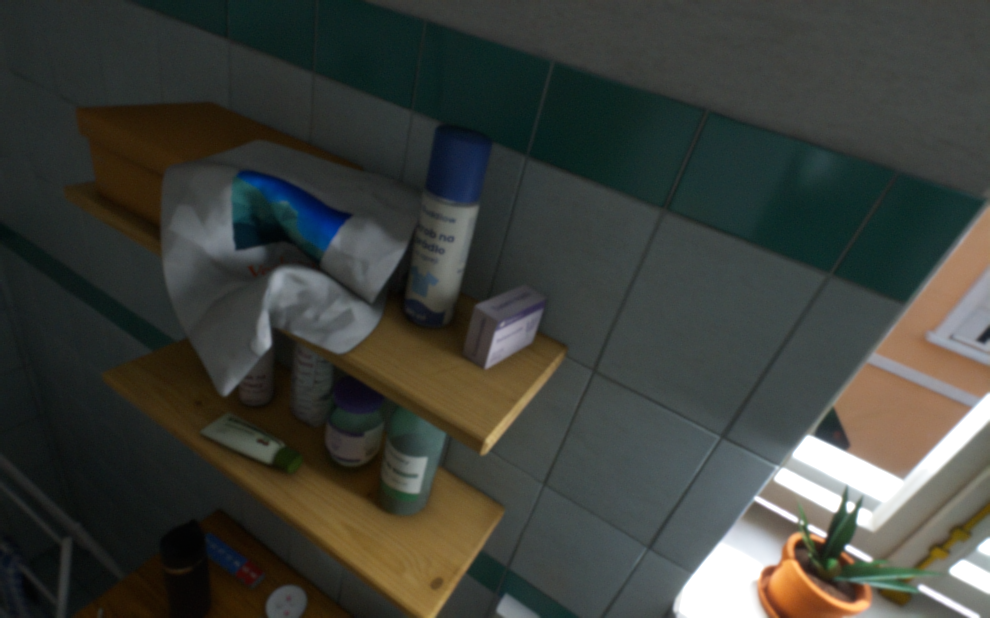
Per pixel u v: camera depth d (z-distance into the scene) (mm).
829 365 470
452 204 477
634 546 661
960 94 371
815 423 720
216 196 474
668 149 468
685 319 519
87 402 1406
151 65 768
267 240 532
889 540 730
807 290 456
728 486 564
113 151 572
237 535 1191
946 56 367
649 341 546
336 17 585
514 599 819
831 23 391
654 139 471
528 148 534
